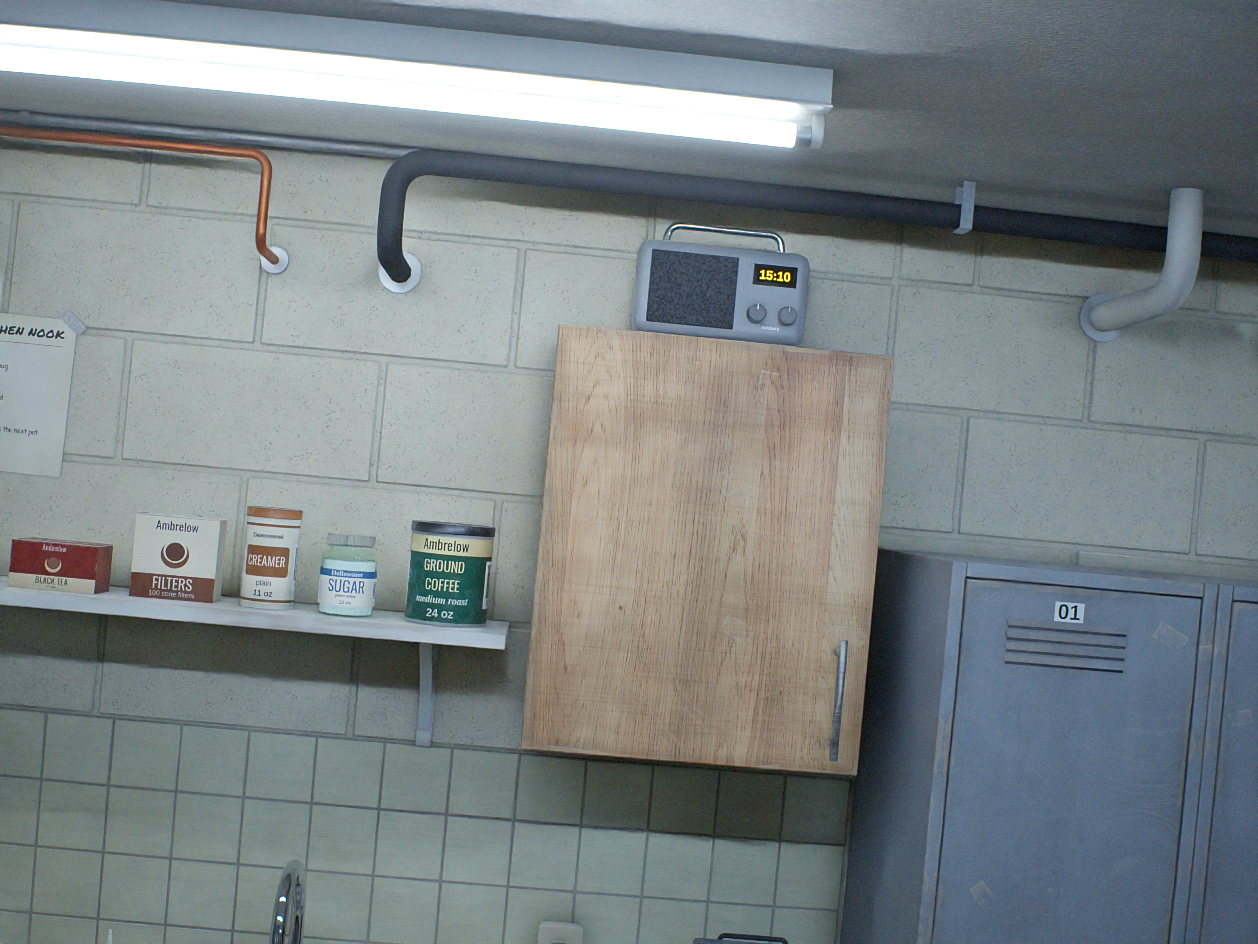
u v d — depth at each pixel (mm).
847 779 2376
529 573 2349
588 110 1693
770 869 2367
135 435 2316
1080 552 2399
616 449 2055
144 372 2317
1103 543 2401
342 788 2330
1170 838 1946
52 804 2304
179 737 2317
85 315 2313
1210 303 2416
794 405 2069
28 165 2309
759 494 2065
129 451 2315
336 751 2330
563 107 1692
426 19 1641
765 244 2373
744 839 2366
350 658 2333
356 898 2330
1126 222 2348
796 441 2069
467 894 2340
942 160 2066
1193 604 1950
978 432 2391
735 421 2064
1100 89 1665
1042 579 1939
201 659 2320
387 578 2336
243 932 2321
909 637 2117
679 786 2360
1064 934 1938
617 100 1730
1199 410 2411
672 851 2358
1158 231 2197
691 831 2360
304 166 2332
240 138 2269
